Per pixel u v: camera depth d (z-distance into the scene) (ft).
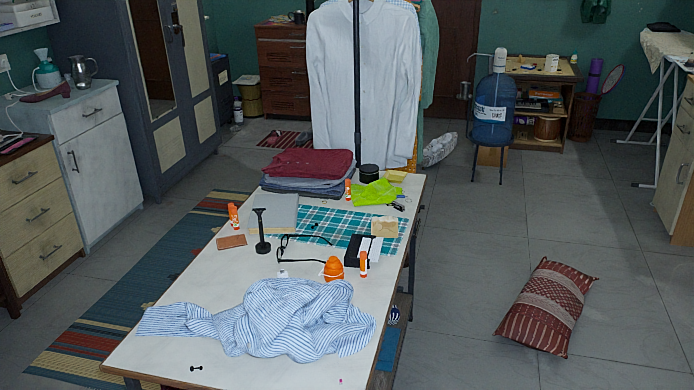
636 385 6.803
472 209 10.919
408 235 5.633
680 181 9.266
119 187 10.353
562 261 9.235
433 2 14.275
